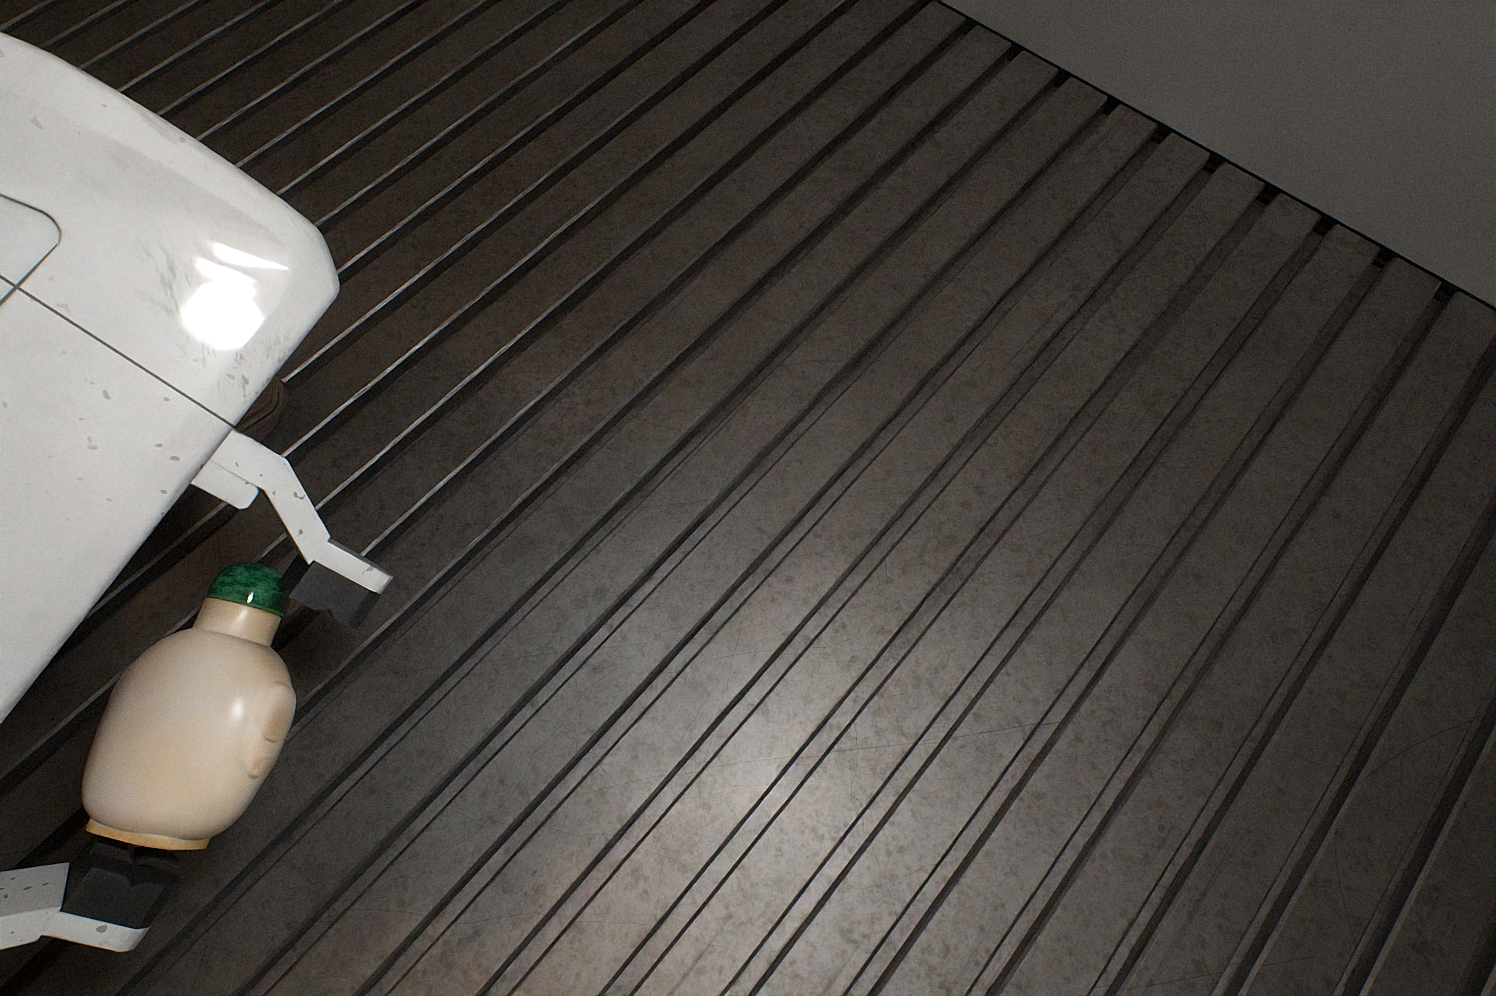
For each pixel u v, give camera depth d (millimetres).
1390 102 428
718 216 489
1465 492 419
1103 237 484
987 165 505
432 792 362
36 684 379
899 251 479
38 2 561
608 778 364
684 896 356
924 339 455
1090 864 350
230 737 175
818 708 376
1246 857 352
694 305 464
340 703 376
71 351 146
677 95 528
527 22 557
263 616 191
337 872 348
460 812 358
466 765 374
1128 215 490
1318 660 387
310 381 444
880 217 489
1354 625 392
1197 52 475
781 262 480
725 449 428
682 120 520
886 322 460
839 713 387
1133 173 505
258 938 338
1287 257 478
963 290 468
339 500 424
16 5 560
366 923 341
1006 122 521
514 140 514
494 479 421
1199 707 376
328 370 446
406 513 414
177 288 154
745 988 342
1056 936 340
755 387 457
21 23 559
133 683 179
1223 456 427
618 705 376
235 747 175
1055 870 360
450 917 352
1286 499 418
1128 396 441
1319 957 337
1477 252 450
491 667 383
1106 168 505
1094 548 407
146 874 174
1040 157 508
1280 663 384
